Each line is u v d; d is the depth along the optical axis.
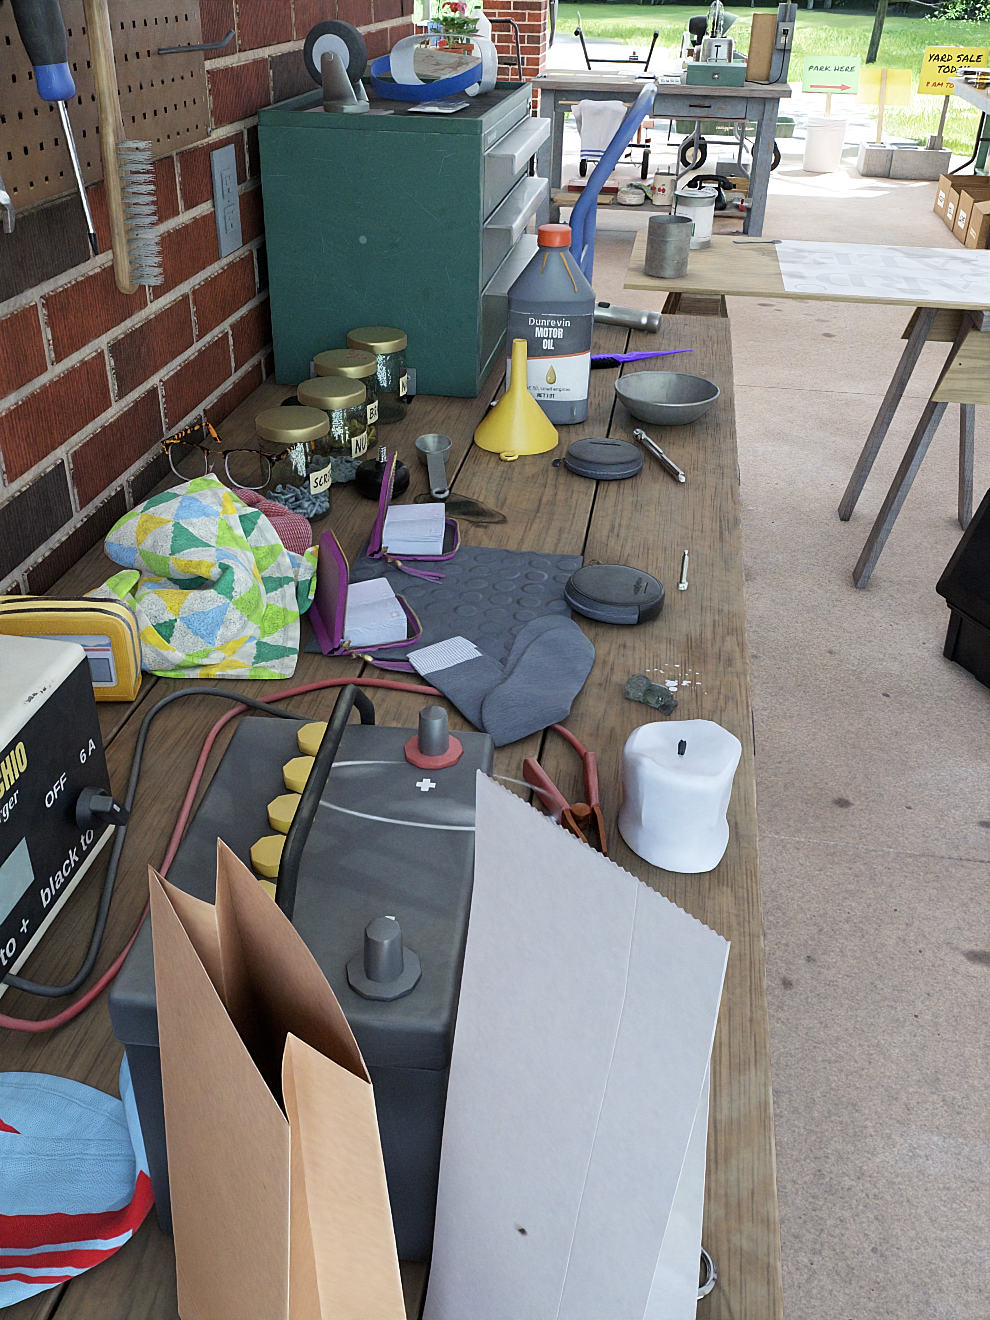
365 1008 0.451
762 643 2.769
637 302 5.412
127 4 1.061
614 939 0.348
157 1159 0.504
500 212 1.535
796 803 2.252
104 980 0.660
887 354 4.787
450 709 0.910
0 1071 0.612
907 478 2.855
